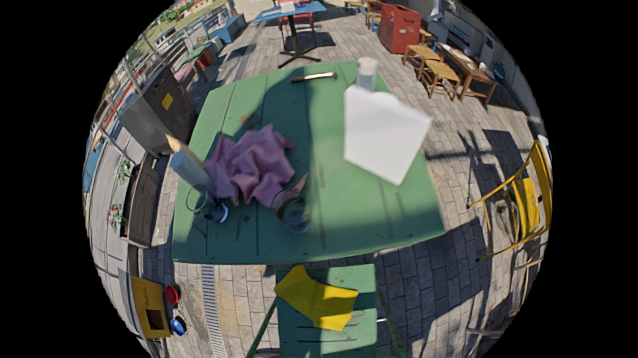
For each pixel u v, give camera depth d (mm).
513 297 657
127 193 1126
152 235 1230
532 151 443
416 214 400
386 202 419
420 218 395
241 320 943
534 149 410
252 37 2705
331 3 3445
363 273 616
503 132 1336
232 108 610
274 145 464
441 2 2407
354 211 419
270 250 400
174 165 318
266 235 415
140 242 1060
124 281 670
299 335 540
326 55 1993
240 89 658
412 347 765
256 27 3069
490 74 1118
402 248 1053
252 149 412
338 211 422
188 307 971
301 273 612
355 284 604
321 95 583
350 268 629
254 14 3474
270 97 607
